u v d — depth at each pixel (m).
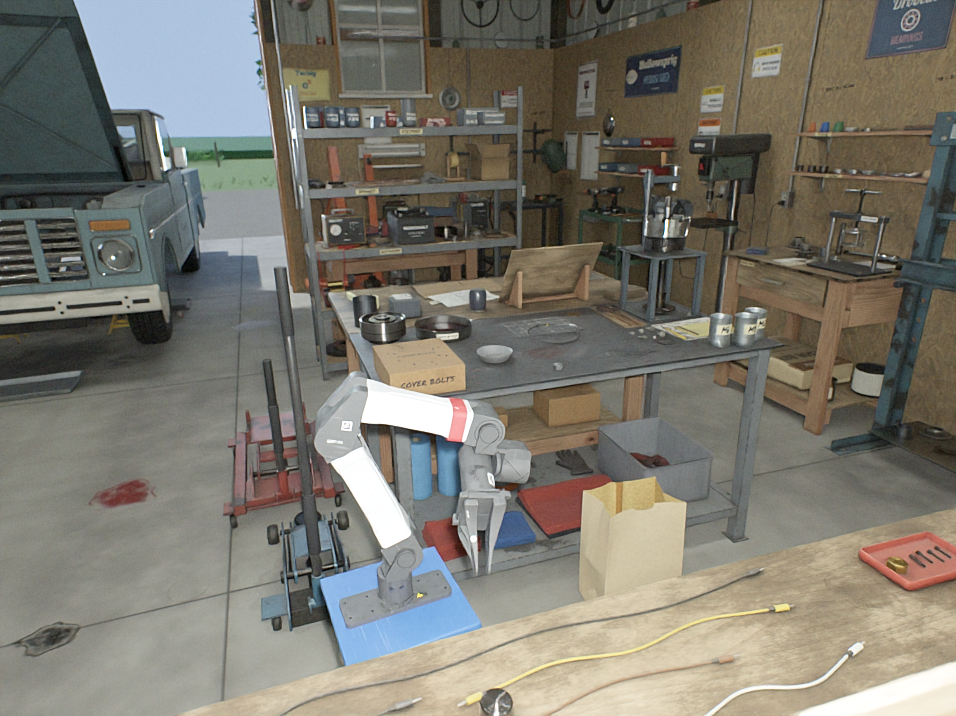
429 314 2.821
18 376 4.624
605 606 1.079
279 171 6.454
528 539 2.373
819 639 1.008
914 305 3.171
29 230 3.938
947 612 1.063
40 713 1.936
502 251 7.506
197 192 8.189
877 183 3.592
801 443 3.409
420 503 2.641
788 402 3.694
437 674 0.953
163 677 2.038
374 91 6.591
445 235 4.622
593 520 2.179
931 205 2.947
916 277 3.040
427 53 6.554
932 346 3.415
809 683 0.927
